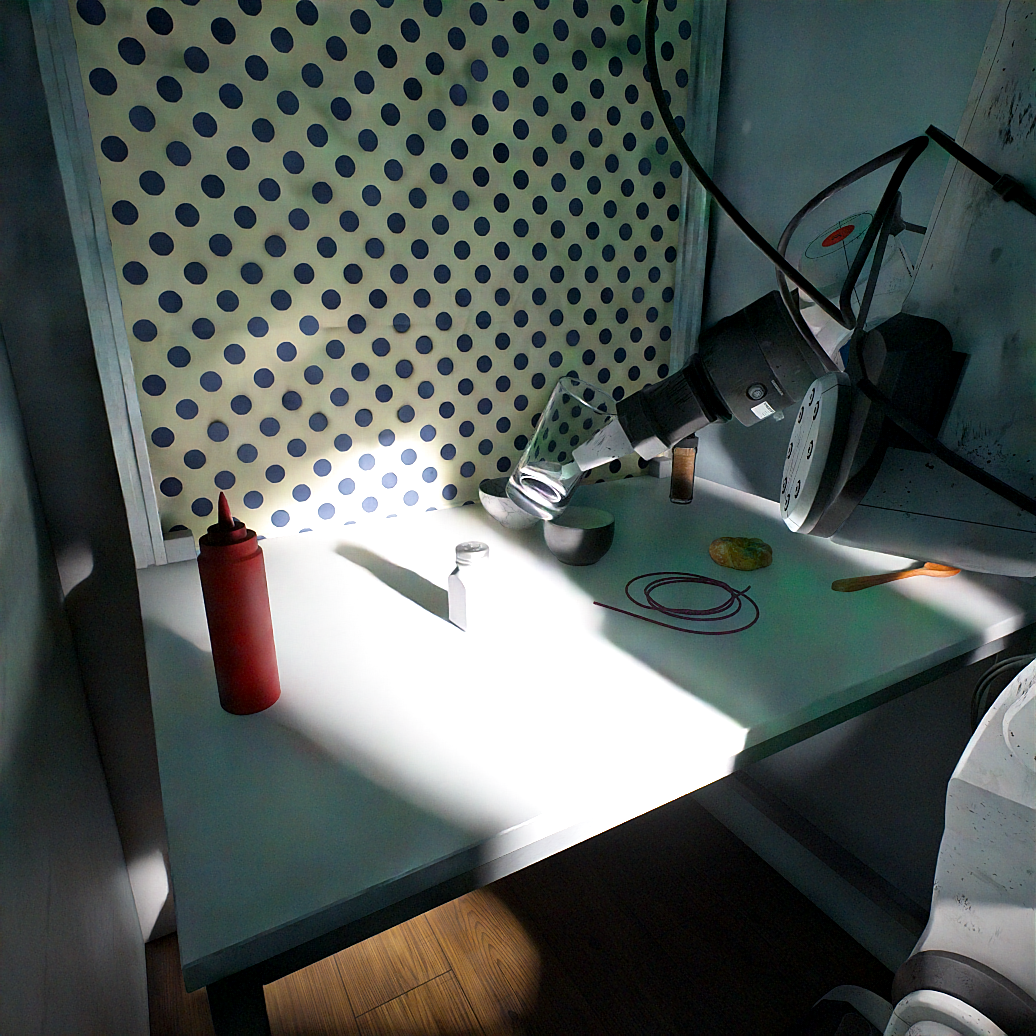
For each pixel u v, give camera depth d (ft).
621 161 4.000
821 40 3.566
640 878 4.748
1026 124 0.734
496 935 4.337
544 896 4.611
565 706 2.160
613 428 1.975
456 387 3.885
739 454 4.496
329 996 3.969
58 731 2.702
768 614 2.753
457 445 3.989
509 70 3.541
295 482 3.589
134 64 2.799
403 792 1.797
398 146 3.380
